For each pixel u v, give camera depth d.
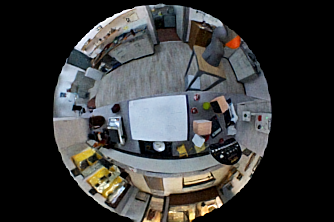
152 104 0.452
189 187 0.944
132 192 1.573
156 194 1.678
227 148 0.284
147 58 1.472
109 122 0.475
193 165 0.316
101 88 1.846
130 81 1.574
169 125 0.438
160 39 1.367
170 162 0.396
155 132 0.456
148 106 0.457
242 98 0.304
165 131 0.444
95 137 0.575
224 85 1.144
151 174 0.492
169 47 1.345
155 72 1.450
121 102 0.505
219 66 0.397
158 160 0.431
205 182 0.892
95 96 1.945
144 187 1.740
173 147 0.445
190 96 0.414
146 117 0.462
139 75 1.524
